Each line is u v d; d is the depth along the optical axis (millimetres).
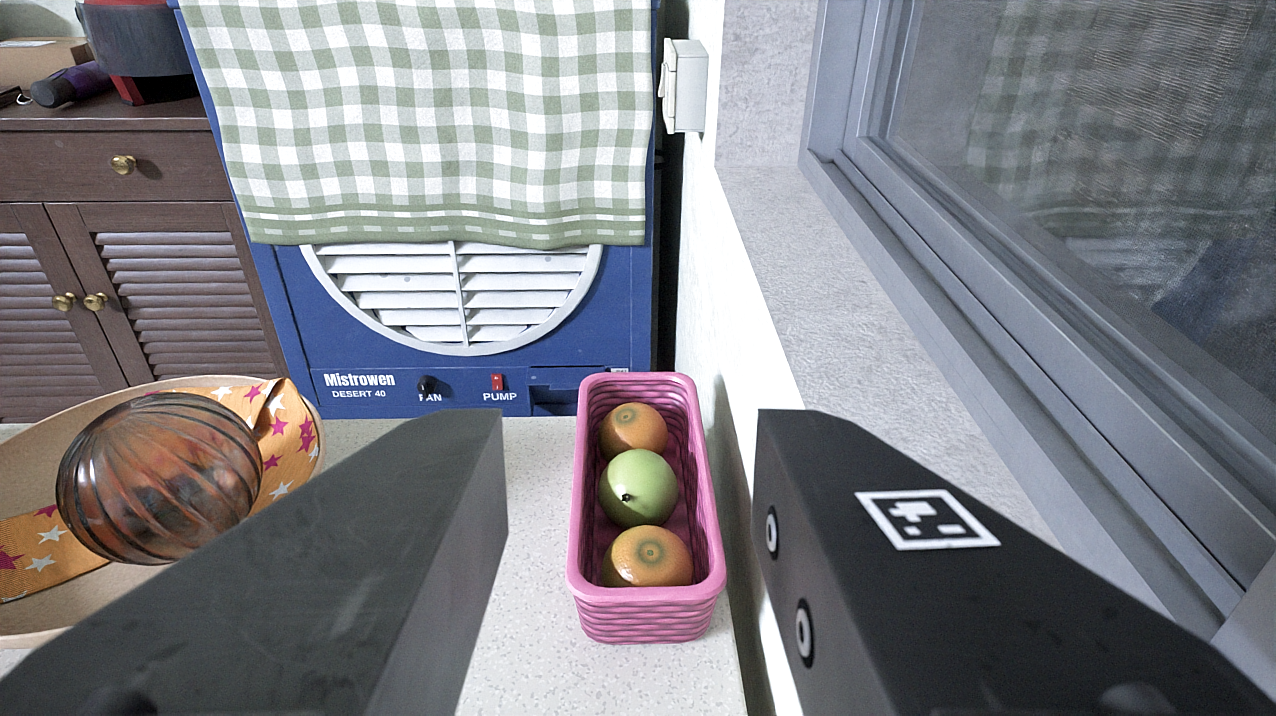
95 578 480
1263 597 203
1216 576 246
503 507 122
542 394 1201
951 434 349
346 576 76
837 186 581
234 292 1310
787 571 98
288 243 1051
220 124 955
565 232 1043
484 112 957
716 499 713
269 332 1355
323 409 1229
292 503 90
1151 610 71
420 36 899
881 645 66
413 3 880
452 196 1018
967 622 69
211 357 1389
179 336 1360
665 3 1386
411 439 108
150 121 1122
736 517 589
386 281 1106
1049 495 295
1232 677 63
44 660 64
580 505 493
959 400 373
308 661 64
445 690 84
